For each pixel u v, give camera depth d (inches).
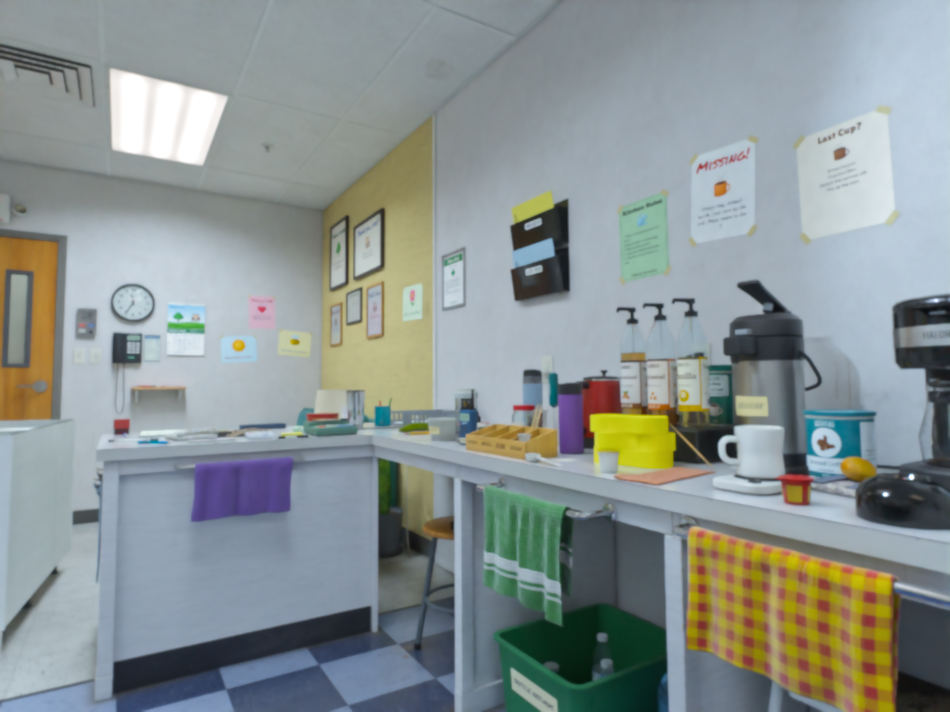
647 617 76.18
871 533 30.36
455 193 123.65
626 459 54.21
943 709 37.47
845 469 40.46
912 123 51.96
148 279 175.85
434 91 123.58
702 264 70.41
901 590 27.97
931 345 38.86
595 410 69.29
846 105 56.78
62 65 112.50
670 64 75.41
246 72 115.56
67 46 106.39
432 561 84.71
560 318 92.93
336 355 188.89
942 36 50.22
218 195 187.82
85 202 168.45
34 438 95.13
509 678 64.21
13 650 84.72
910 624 51.06
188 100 126.37
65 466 117.00
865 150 55.18
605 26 85.93
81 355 165.64
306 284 201.38
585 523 78.56
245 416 188.30
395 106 130.09
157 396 175.33
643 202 78.65
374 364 160.43
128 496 74.54
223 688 73.62
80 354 165.53
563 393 63.90
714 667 42.59
